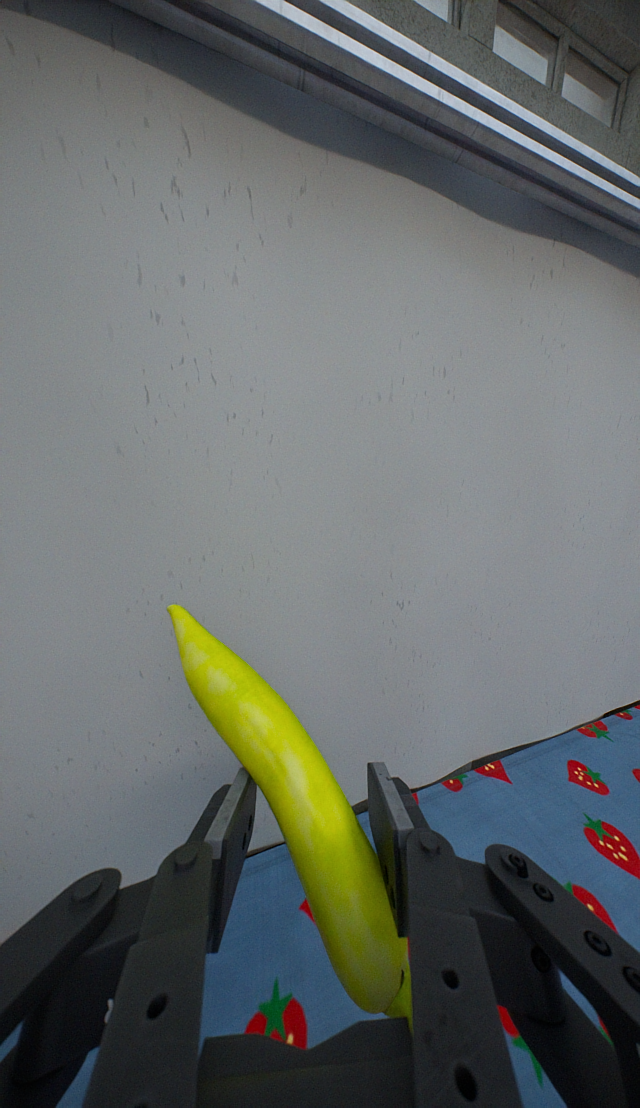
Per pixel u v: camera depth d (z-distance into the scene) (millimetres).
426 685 268
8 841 178
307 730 235
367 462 202
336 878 73
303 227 158
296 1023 165
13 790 173
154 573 171
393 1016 66
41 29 113
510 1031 163
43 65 115
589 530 296
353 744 263
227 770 218
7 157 119
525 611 293
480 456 234
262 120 142
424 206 175
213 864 64
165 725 196
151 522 164
